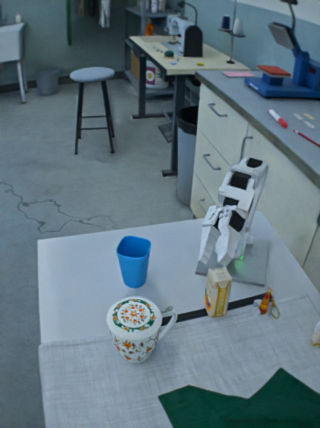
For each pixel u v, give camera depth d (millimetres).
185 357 650
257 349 664
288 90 1364
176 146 2475
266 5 1931
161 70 2177
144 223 2171
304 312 735
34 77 4163
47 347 643
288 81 1477
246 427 531
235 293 781
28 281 1764
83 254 862
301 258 1087
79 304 742
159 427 534
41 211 2228
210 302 700
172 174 2595
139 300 610
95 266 833
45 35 3886
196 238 923
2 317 1569
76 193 2395
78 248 878
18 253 1920
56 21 3821
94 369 620
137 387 595
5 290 1703
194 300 764
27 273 1807
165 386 599
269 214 1254
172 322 641
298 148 1026
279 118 1163
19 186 2446
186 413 555
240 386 599
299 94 1382
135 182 2521
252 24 2143
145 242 767
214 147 1651
